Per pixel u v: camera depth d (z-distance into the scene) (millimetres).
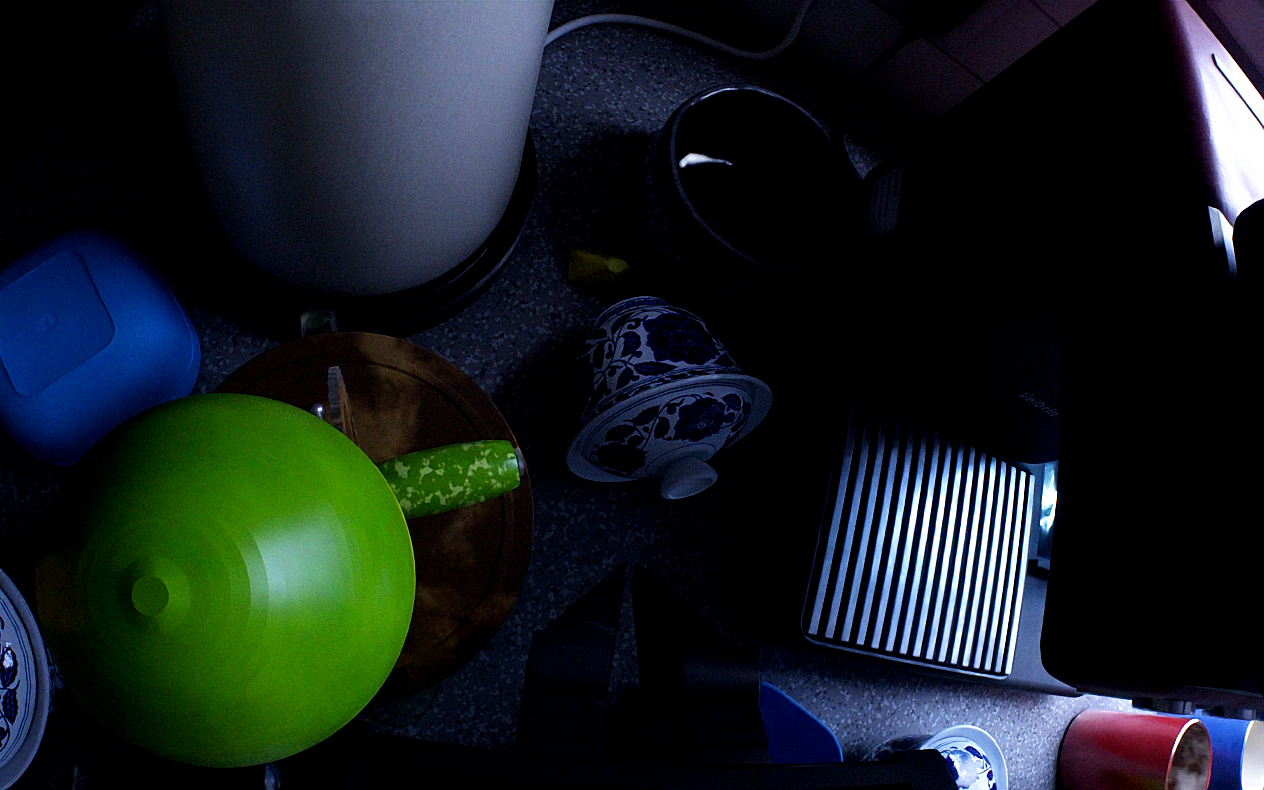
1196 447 149
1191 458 151
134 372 211
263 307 253
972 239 271
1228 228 166
